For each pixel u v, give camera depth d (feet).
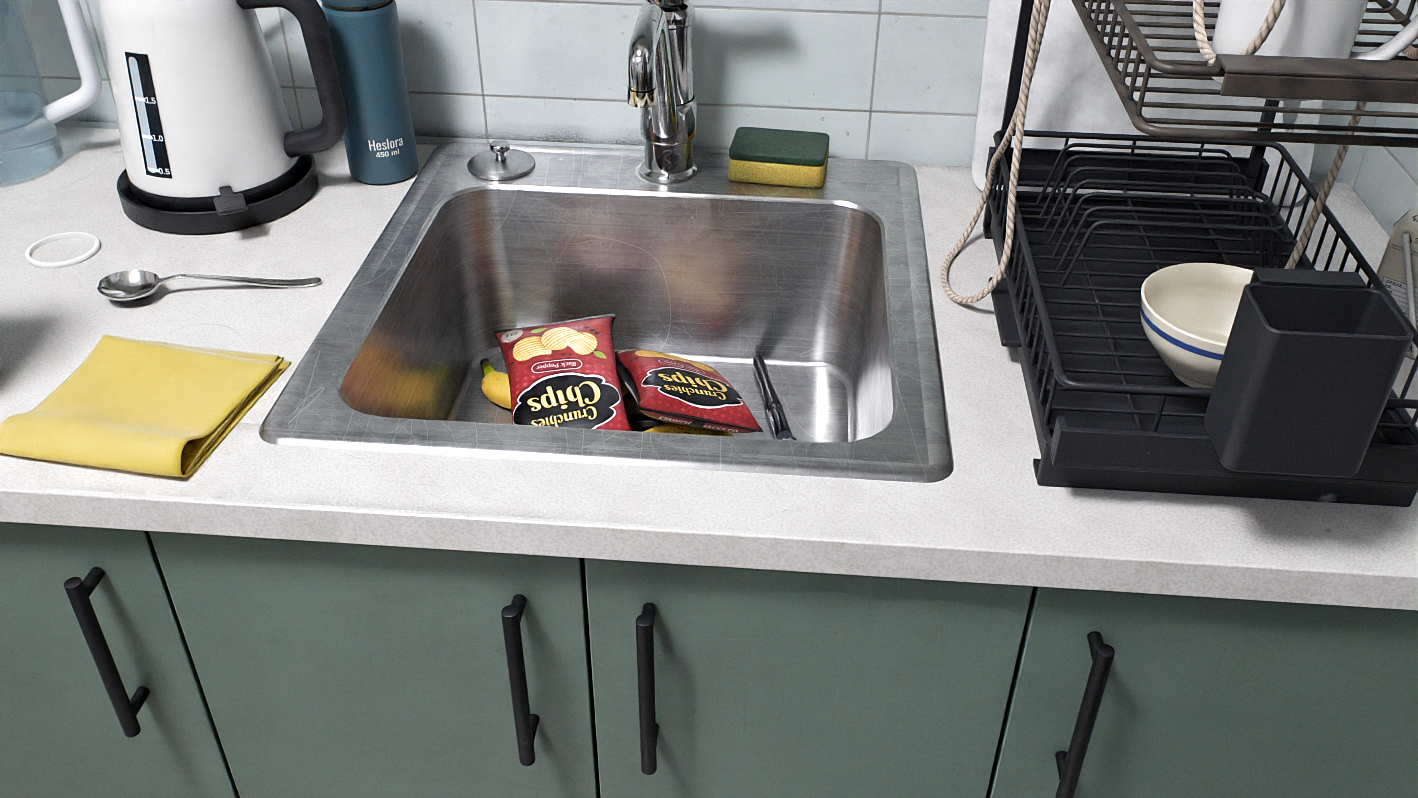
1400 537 2.649
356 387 3.180
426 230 3.734
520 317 4.217
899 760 3.101
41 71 4.252
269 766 3.319
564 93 4.150
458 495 2.727
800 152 3.950
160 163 3.604
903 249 3.652
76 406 2.913
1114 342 3.218
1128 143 3.883
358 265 3.553
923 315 3.341
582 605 2.869
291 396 3.002
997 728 3.002
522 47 4.068
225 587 2.926
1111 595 2.719
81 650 3.100
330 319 3.289
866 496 2.740
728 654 2.925
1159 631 2.771
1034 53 3.102
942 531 2.648
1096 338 3.232
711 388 3.718
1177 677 2.852
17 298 3.383
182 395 2.974
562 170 4.065
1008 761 3.071
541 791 3.290
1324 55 2.296
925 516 2.687
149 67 3.462
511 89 4.156
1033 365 2.908
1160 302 2.936
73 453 2.770
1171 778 3.060
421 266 3.683
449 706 3.115
